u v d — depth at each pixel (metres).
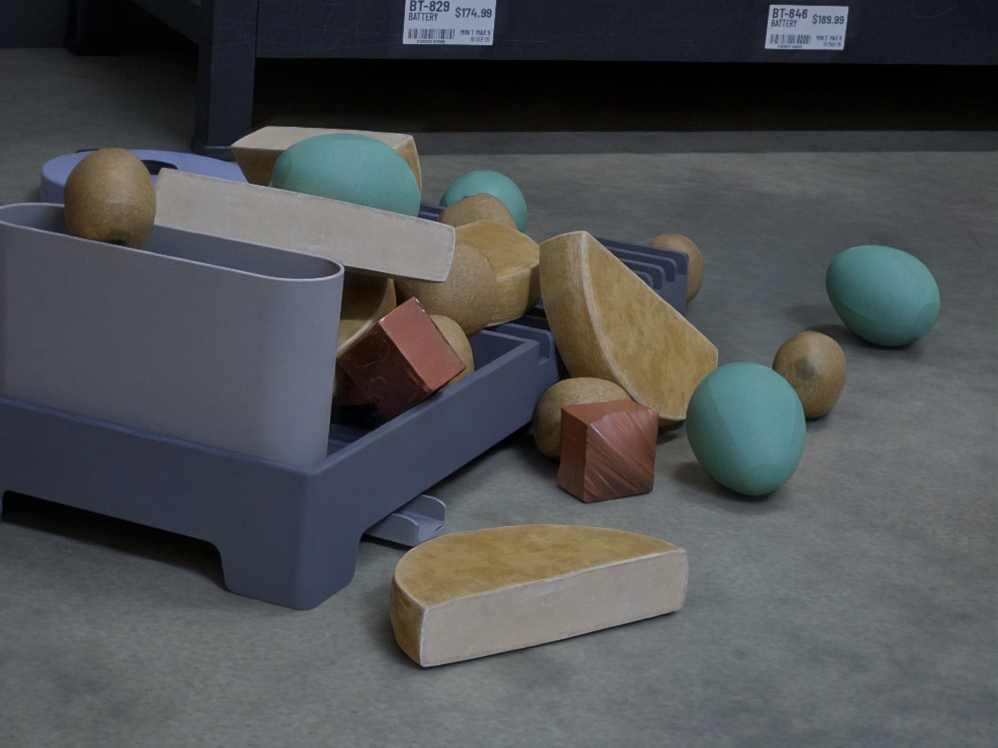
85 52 2.146
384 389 1.079
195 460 0.993
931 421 1.311
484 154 1.885
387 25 1.800
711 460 1.155
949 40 2.005
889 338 1.427
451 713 0.906
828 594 1.054
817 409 1.276
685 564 1.010
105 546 1.037
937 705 0.950
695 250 1.472
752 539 1.112
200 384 0.995
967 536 1.140
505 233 1.273
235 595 0.997
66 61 2.117
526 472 1.175
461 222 1.324
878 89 2.334
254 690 0.911
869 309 1.420
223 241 1.025
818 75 2.383
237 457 0.985
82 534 1.048
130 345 1.005
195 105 1.976
